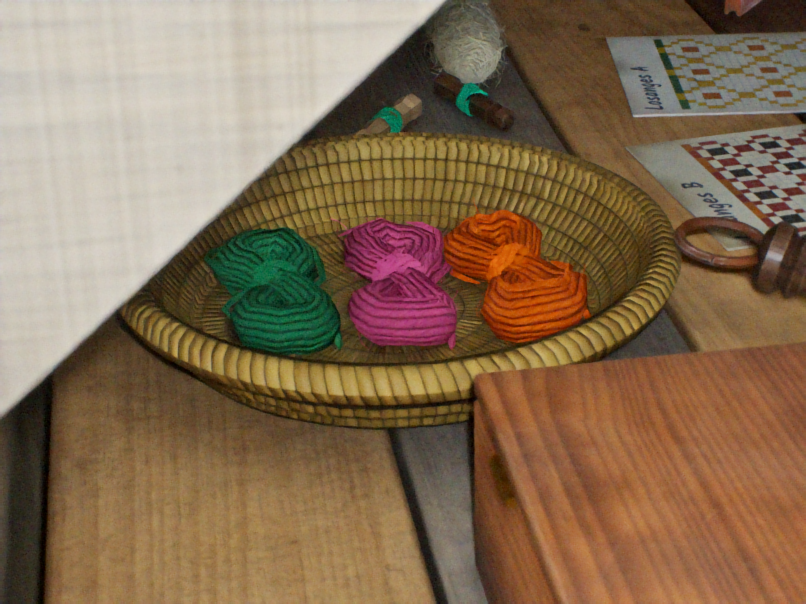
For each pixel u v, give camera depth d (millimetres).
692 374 659
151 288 843
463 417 785
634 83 1169
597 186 920
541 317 830
